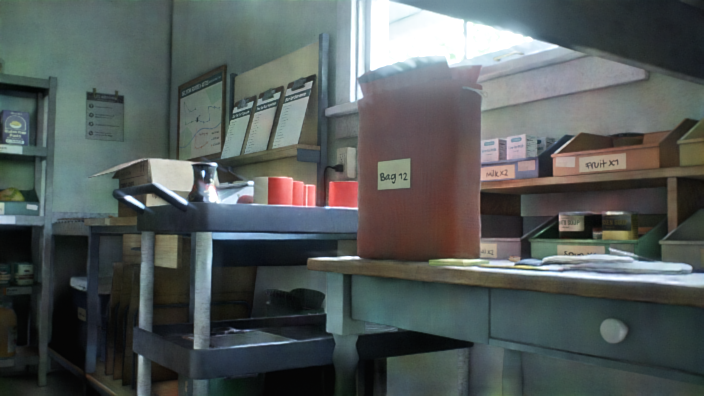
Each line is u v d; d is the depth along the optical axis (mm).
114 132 4083
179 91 4124
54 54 3902
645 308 896
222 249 2149
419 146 1346
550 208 1818
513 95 1915
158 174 2711
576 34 253
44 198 3512
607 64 1669
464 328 1171
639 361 900
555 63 1804
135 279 2668
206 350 1447
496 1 228
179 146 4097
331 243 2391
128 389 2657
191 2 4054
